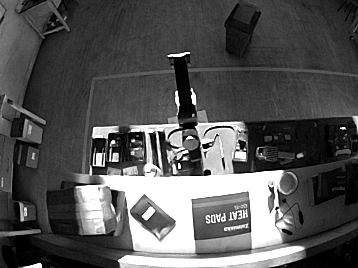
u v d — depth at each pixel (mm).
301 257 451
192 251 627
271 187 652
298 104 1916
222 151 1118
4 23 1795
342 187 539
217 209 641
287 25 2250
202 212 644
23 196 1953
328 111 1841
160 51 2301
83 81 2313
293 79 2008
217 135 1160
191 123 835
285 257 464
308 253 451
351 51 2029
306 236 575
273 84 2018
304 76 2003
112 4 2715
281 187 656
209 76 2129
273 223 619
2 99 1471
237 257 545
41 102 2319
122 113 2116
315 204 569
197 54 2231
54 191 553
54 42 2643
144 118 2069
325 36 2146
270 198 650
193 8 2476
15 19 1998
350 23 2191
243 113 1964
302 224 589
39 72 2496
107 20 2602
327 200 563
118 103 2157
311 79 1981
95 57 2404
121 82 2234
